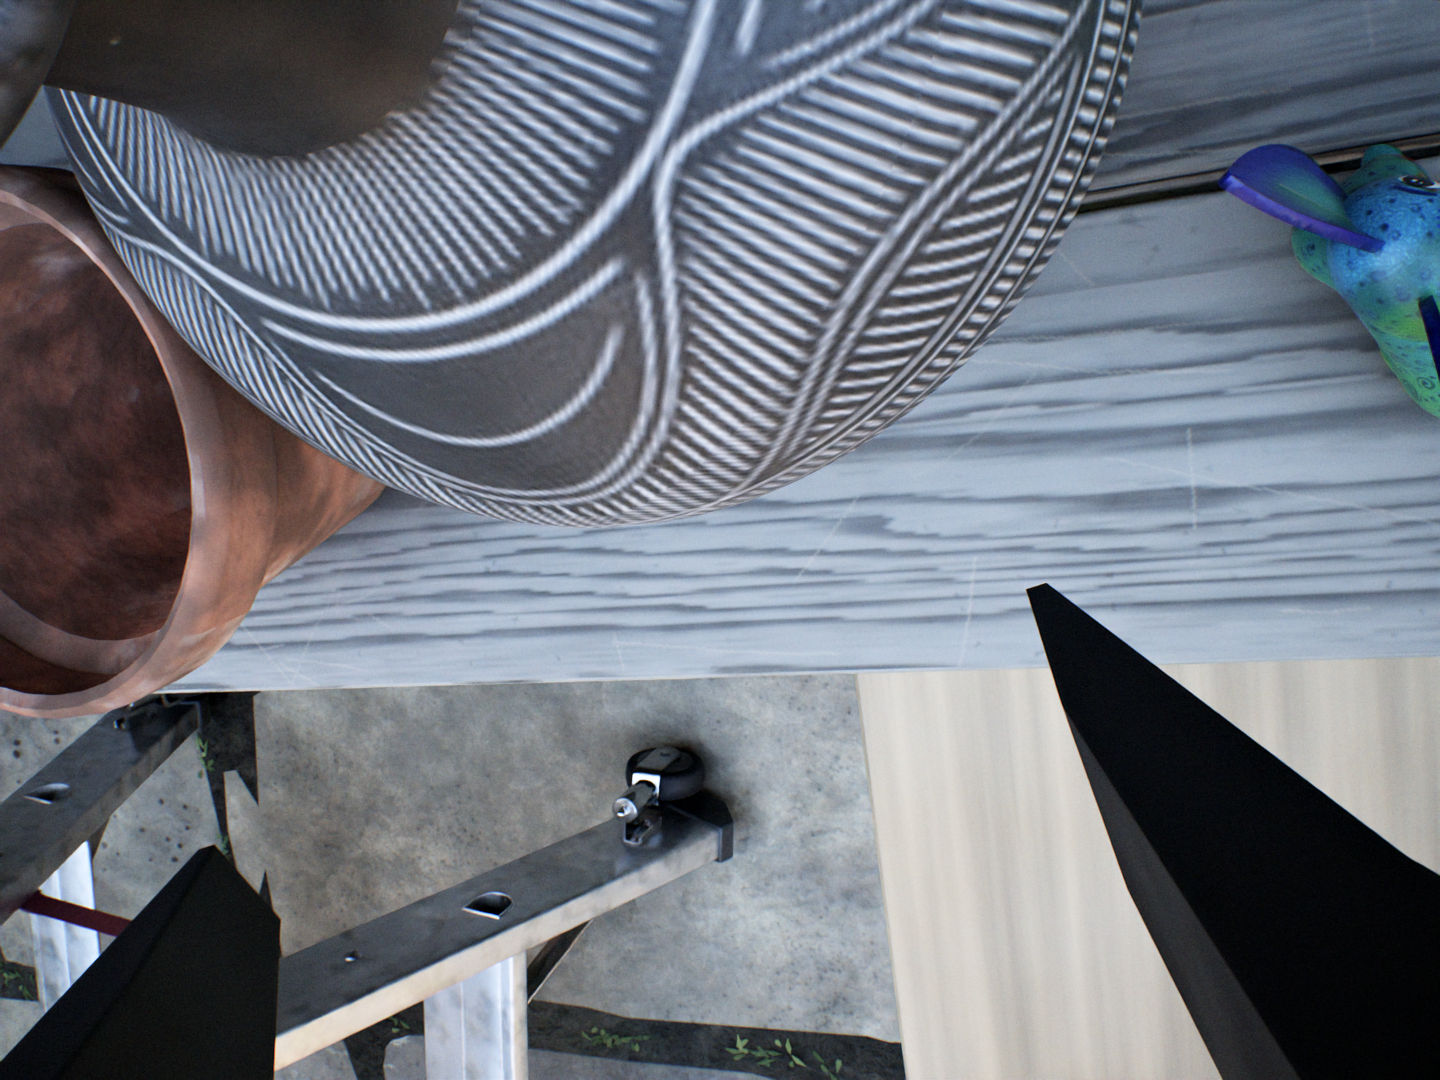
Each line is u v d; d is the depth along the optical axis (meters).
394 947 1.110
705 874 1.414
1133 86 0.307
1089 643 0.091
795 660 0.371
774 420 0.209
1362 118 0.291
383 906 1.597
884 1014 1.369
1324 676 0.362
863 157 0.182
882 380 0.210
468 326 0.195
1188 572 0.326
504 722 1.470
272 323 0.210
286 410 0.233
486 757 1.490
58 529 0.385
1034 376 0.330
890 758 0.416
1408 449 0.302
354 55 0.162
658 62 0.172
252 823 1.650
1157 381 0.319
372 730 1.544
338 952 1.102
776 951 1.402
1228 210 0.305
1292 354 0.306
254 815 1.646
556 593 0.396
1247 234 0.304
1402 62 0.286
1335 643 0.317
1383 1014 0.058
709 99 0.175
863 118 0.180
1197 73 0.301
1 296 0.363
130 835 1.736
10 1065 0.097
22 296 0.368
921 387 0.220
